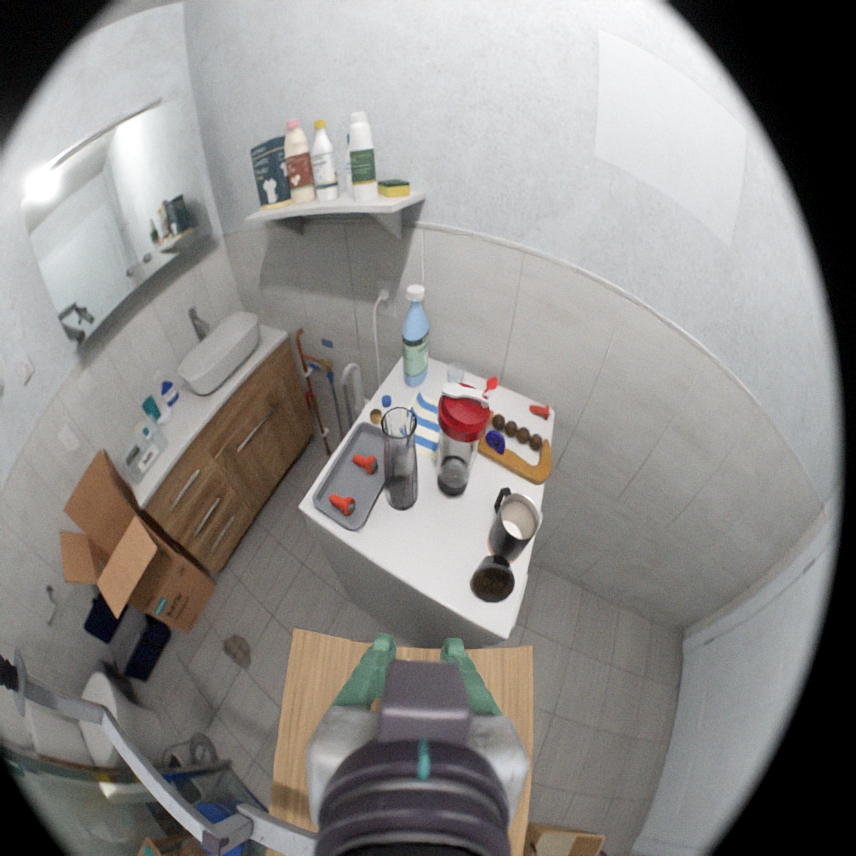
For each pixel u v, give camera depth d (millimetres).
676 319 407
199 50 381
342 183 716
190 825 119
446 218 652
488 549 572
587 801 594
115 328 777
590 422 757
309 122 597
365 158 497
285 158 604
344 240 855
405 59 379
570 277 556
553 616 1180
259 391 1298
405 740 69
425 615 656
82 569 627
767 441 255
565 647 1081
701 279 299
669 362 475
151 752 721
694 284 322
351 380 1325
